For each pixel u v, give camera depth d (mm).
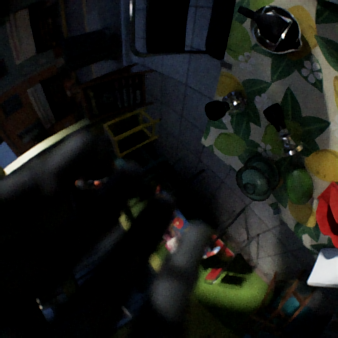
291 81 197
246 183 333
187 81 1331
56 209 2243
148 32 368
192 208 2470
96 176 2675
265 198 327
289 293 951
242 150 402
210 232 53
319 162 220
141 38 1405
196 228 52
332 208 168
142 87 1735
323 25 70
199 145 1728
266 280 1728
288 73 193
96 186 2156
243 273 1845
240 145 399
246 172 346
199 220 2355
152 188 2642
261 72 239
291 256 1198
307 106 196
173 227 1524
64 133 2083
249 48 224
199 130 1595
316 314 846
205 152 1705
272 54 194
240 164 434
